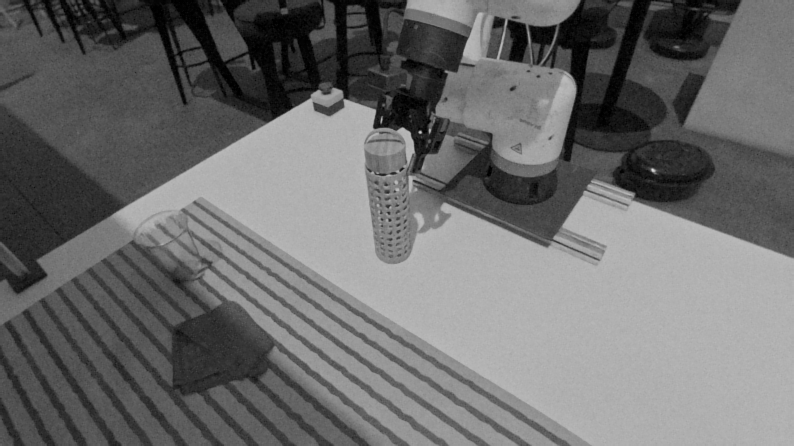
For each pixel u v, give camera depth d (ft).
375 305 2.408
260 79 10.380
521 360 2.108
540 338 2.189
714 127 7.362
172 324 2.395
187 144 8.377
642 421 1.855
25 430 1.990
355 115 3.998
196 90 10.176
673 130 7.663
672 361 2.047
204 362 2.165
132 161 8.061
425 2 1.858
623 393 1.952
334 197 3.133
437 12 1.851
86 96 10.391
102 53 12.568
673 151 6.316
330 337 2.272
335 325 2.325
